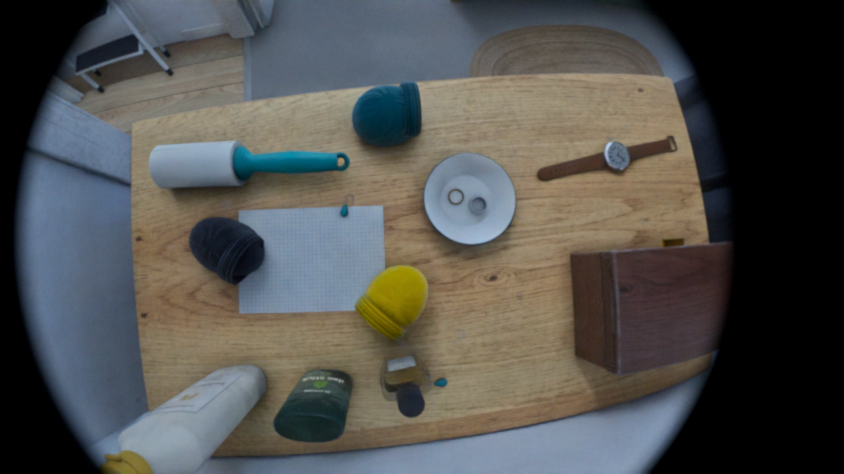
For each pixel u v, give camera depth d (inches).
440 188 14.70
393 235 14.93
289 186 15.13
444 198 14.76
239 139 15.33
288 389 14.32
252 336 14.52
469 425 14.17
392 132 13.86
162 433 7.96
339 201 15.07
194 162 13.18
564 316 14.60
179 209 15.04
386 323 12.28
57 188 15.06
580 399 14.25
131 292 20.56
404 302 12.47
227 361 14.42
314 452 14.07
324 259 14.80
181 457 7.82
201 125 15.40
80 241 16.59
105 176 19.05
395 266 13.73
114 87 53.72
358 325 14.57
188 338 14.50
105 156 18.55
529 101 15.52
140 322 14.56
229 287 14.72
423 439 14.12
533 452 12.26
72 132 15.73
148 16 46.43
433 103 15.49
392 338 12.48
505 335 14.53
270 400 14.27
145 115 53.18
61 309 14.59
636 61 54.03
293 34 54.39
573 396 14.27
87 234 17.19
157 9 45.51
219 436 9.41
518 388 14.32
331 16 54.71
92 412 15.20
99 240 18.14
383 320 12.29
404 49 54.10
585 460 10.92
